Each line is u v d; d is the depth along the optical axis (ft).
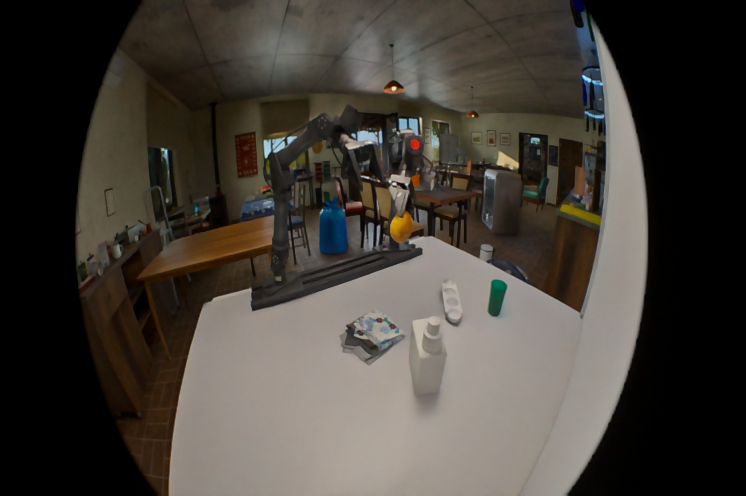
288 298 2.793
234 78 10.404
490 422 1.133
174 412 2.723
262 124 16.335
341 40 9.133
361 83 16.647
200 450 0.892
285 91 15.928
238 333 2.176
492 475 0.783
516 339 1.768
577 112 11.029
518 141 21.020
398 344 2.055
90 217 1.937
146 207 5.514
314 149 19.295
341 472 1.014
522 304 2.222
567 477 0.202
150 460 1.369
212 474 0.775
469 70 11.916
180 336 4.971
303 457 1.089
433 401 1.437
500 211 11.135
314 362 1.894
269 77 12.140
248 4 4.735
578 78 6.049
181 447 0.824
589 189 7.499
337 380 1.713
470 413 1.259
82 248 1.505
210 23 4.668
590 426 0.246
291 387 1.624
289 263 9.914
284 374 1.744
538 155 28.476
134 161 4.673
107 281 1.979
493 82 12.963
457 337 2.014
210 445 0.968
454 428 1.191
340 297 2.863
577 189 6.241
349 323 2.394
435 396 1.474
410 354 1.758
